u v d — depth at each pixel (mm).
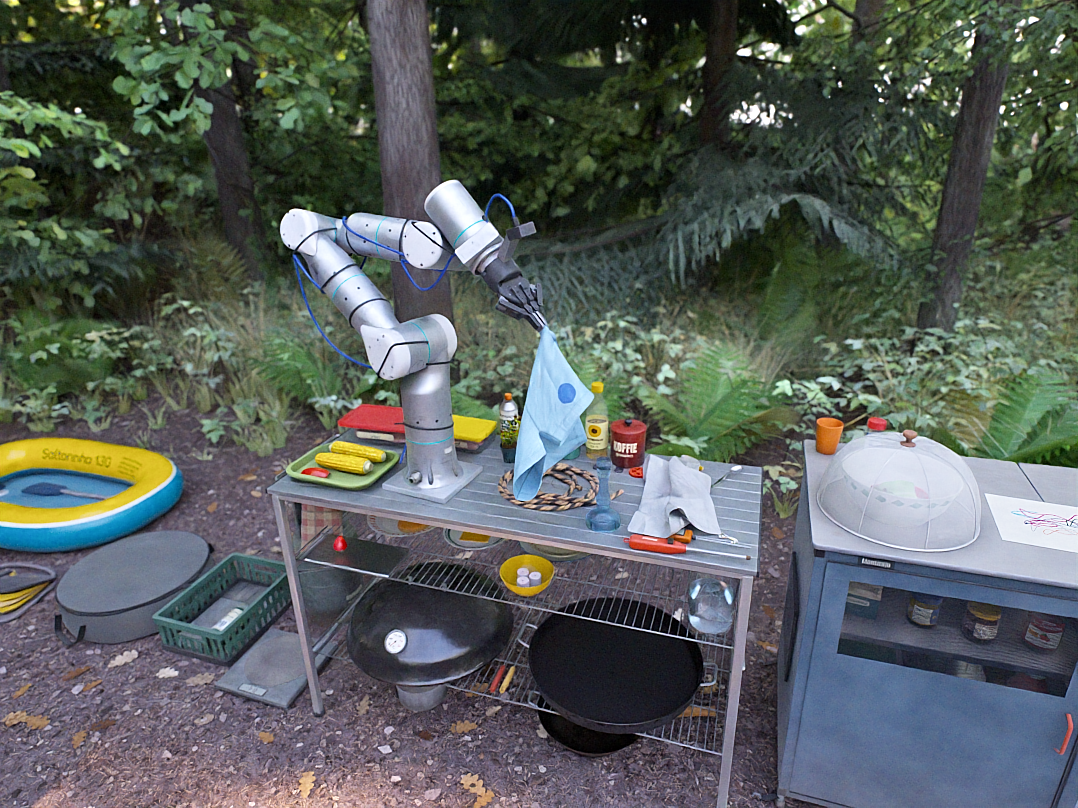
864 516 1533
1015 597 1347
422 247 1449
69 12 6596
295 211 1621
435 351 1606
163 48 3896
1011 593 1347
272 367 4116
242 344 4876
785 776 1704
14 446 3525
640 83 6641
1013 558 1373
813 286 4890
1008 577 1331
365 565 1834
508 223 6425
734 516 1584
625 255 5514
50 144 4590
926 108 4043
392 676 1859
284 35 3994
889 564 1411
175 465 3354
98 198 4926
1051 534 1447
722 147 5467
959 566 1355
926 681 1478
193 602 2467
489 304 5854
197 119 3656
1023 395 3333
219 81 3791
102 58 4920
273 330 4567
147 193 6360
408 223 1593
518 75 7793
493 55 19686
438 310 3857
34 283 4715
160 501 3094
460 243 1409
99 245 4477
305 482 1794
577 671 1890
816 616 1511
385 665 1865
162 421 4160
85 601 2383
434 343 1599
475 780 1842
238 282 6068
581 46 8654
